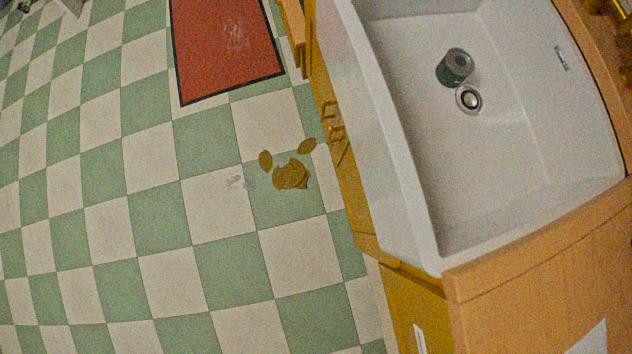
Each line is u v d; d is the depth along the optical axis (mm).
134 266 1149
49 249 1153
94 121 1280
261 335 1100
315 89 1107
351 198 943
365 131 455
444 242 423
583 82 396
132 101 1296
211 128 1263
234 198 1206
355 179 798
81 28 1407
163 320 1105
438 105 596
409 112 592
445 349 350
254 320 1112
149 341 1084
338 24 424
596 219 296
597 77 374
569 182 490
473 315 279
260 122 1267
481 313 279
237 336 1098
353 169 791
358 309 1120
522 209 440
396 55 618
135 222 1186
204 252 1164
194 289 1134
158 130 1264
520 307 278
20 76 1360
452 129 586
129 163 1236
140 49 1354
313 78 1093
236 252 1165
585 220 296
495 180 565
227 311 1118
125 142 1256
